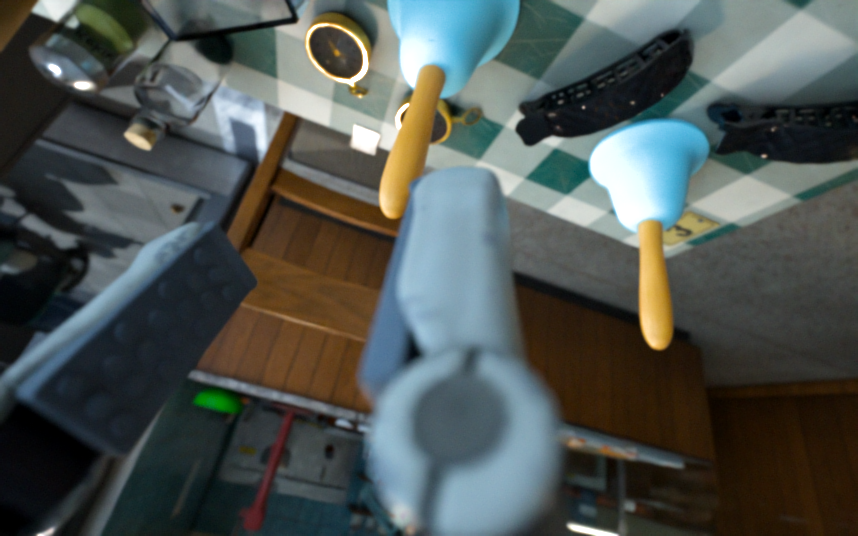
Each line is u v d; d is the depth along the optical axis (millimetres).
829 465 2388
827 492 2357
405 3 203
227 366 1507
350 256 1839
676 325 2287
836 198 1200
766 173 277
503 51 239
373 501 2830
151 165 1584
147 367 53
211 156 1671
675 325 2290
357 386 1623
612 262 1821
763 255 1527
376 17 238
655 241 248
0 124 541
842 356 2167
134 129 234
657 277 236
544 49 232
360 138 337
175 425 1652
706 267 1687
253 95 321
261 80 304
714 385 3152
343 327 636
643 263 246
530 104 252
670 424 1992
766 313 1927
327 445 3565
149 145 241
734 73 220
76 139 1545
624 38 217
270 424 3493
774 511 2570
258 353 1558
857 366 2239
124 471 1312
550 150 303
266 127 1503
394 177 156
